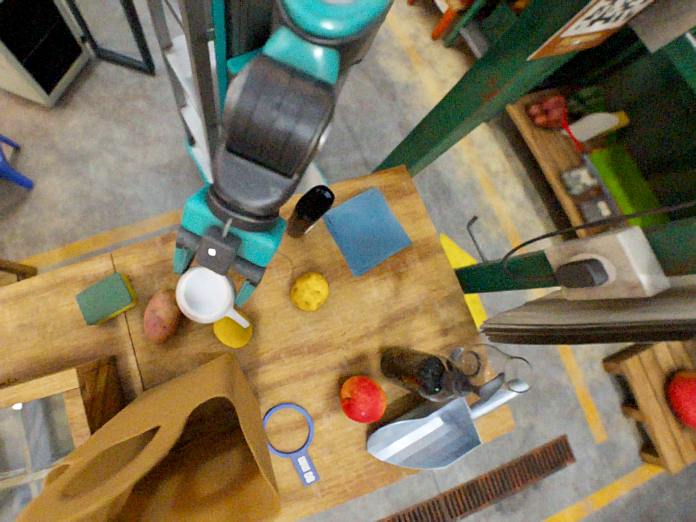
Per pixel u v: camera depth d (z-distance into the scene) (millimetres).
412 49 1569
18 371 447
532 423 1151
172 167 1417
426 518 1147
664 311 240
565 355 1208
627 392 1165
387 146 1433
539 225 1340
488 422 423
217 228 223
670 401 1044
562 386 1180
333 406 433
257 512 214
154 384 443
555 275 318
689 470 1083
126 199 1386
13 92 1494
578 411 1155
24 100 1523
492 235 1331
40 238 1351
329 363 447
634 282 253
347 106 1484
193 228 237
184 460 370
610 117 1104
